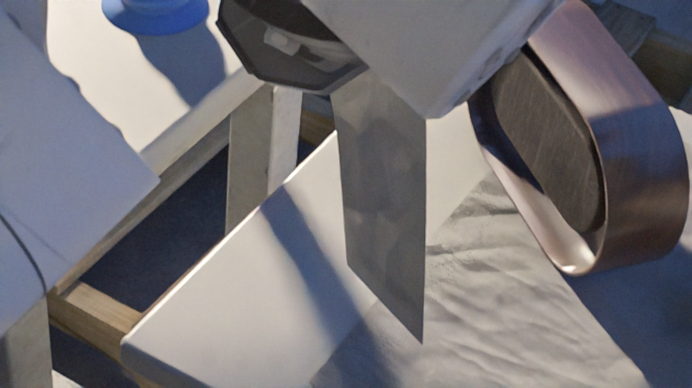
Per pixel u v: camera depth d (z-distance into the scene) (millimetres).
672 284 803
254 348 739
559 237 819
